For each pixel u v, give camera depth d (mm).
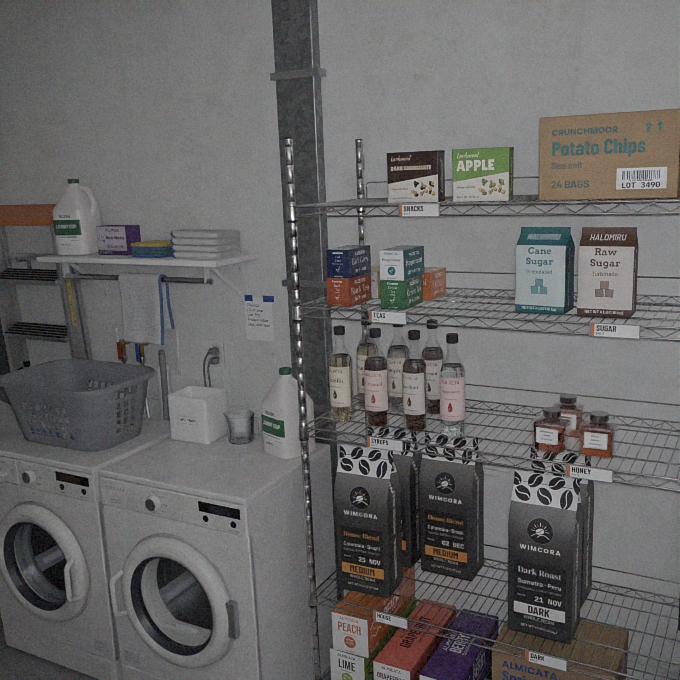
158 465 2630
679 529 2360
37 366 3077
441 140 2464
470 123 2409
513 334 2483
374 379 2301
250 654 2453
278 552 2510
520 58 2298
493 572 2694
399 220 2589
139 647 2703
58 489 2729
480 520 2568
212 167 2906
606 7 2160
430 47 2419
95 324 3371
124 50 2990
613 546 2470
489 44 2332
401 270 2150
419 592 2857
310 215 2222
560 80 2257
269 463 2606
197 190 2961
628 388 2346
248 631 2437
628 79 2171
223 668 2525
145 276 2887
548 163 1937
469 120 2408
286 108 2645
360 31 2518
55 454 2777
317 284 2729
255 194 2840
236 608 2420
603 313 1949
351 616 2478
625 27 2148
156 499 2492
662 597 2428
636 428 2359
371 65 2524
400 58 2473
